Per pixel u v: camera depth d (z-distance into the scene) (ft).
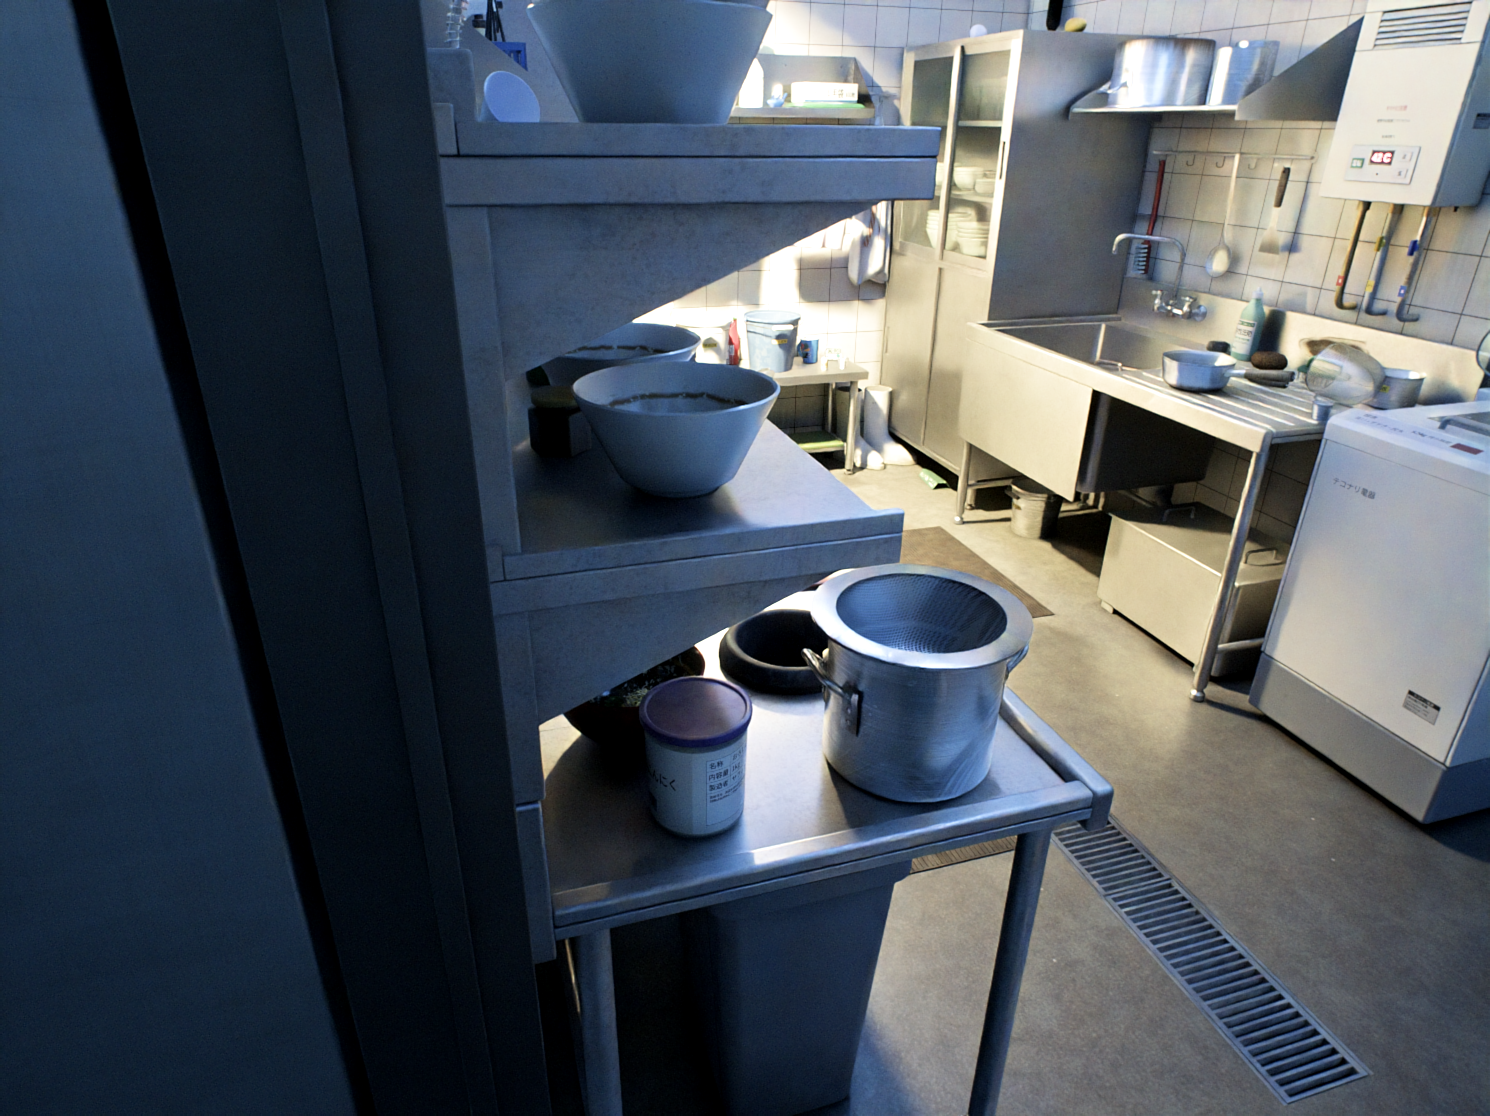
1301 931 6.261
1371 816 7.323
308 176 1.450
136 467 1.618
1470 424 6.721
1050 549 11.917
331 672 1.842
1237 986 5.882
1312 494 7.645
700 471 2.741
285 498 1.677
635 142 2.008
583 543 2.396
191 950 2.054
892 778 3.375
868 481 14.137
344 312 1.545
